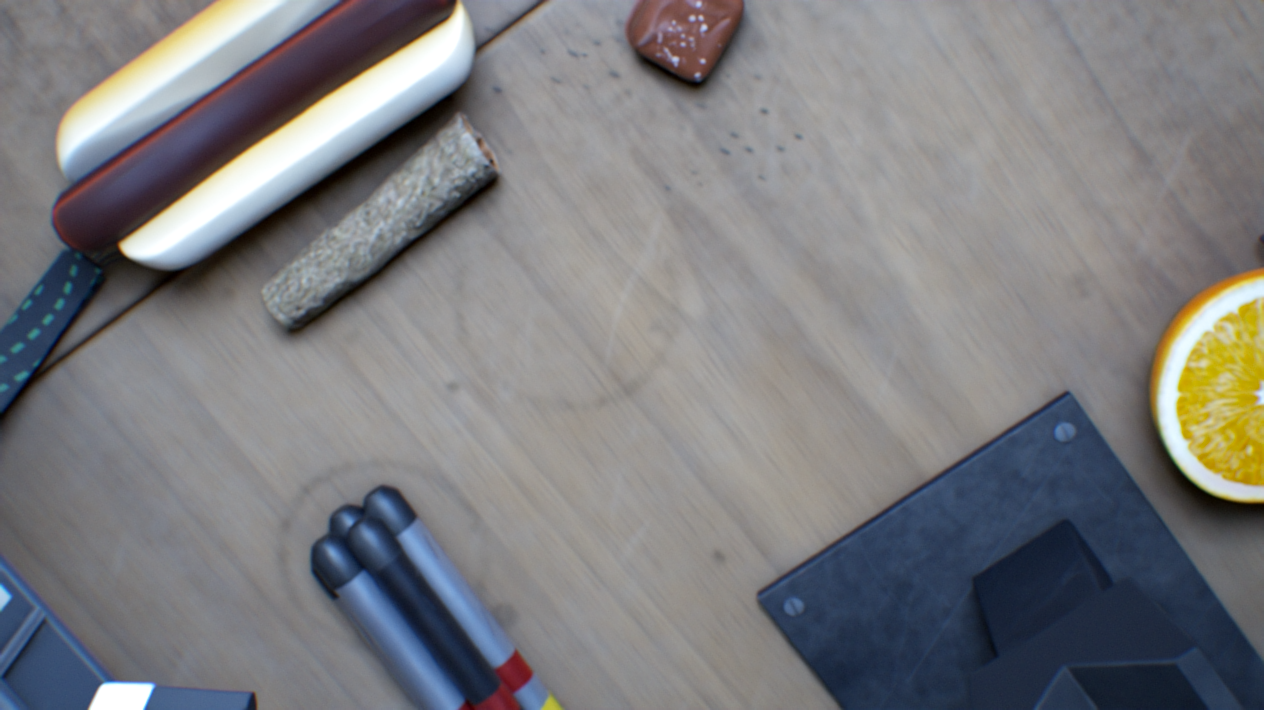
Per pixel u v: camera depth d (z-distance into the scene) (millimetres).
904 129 634
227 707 184
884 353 657
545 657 694
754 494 674
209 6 627
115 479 677
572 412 666
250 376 665
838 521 676
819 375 660
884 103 631
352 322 658
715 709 699
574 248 648
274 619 692
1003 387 660
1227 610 683
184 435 672
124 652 698
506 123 636
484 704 672
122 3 627
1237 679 684
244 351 662
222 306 657
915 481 671
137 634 695
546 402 665
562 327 657
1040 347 655
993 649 683
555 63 630
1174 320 617
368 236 628
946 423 664
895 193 640
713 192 642
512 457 672
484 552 683
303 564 686
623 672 696
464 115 626
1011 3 621
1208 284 647
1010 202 640
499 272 652
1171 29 622
